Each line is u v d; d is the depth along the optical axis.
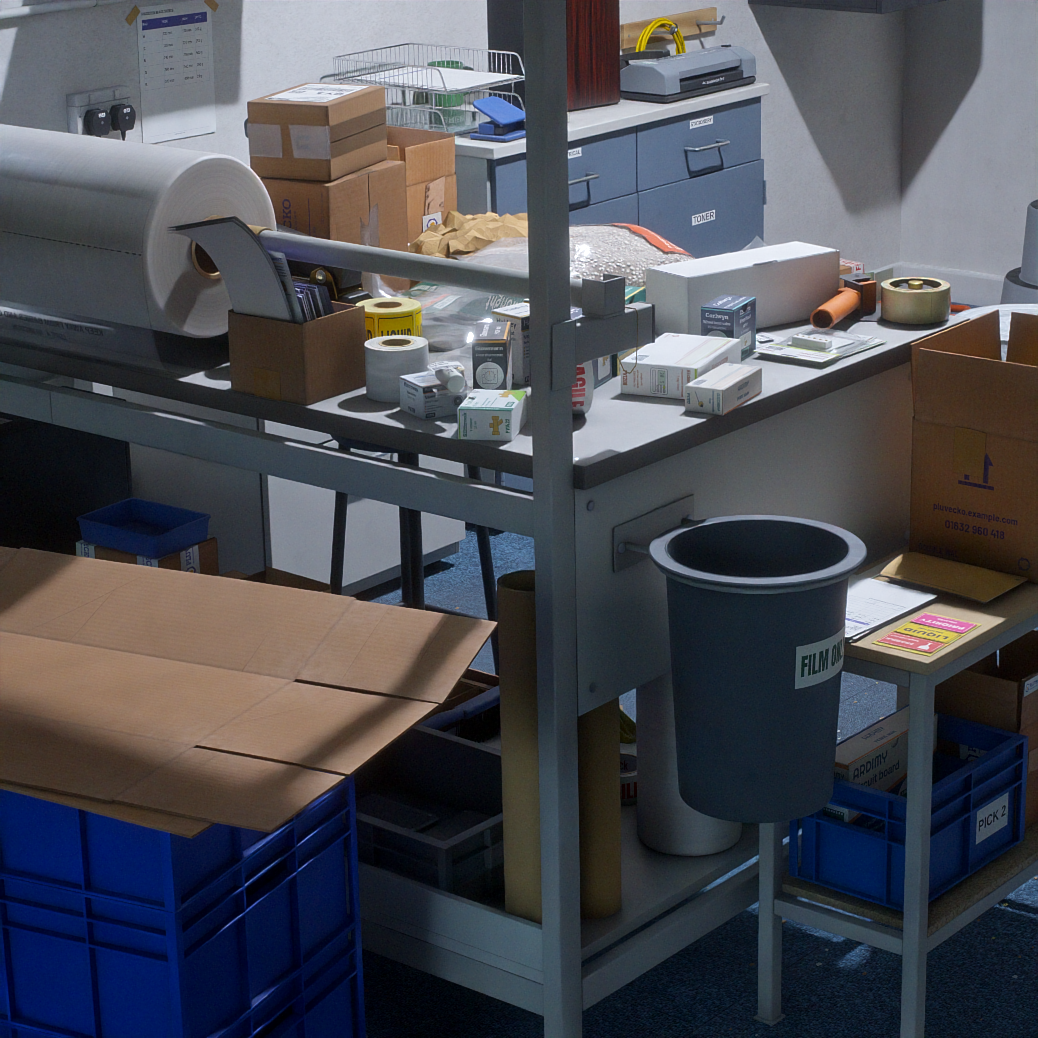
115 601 3.224
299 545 5.241
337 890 3.282
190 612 3.180
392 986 3.891
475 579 5.590
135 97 5.473
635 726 4.198
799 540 3.408
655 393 3.540
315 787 2.753
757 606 3.218
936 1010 3.788
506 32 5.943
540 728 3.342
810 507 3.699
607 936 3.556
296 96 3.930
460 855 3.581
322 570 5.307
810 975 3.896
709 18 6.955
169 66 5.527
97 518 4.718
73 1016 3.051
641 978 3.899
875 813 3.598
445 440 3.384
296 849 3.155
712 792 3.329
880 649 3.477
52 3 5.231
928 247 7.874
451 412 3.477
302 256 3.554
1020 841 3.804
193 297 3.668
